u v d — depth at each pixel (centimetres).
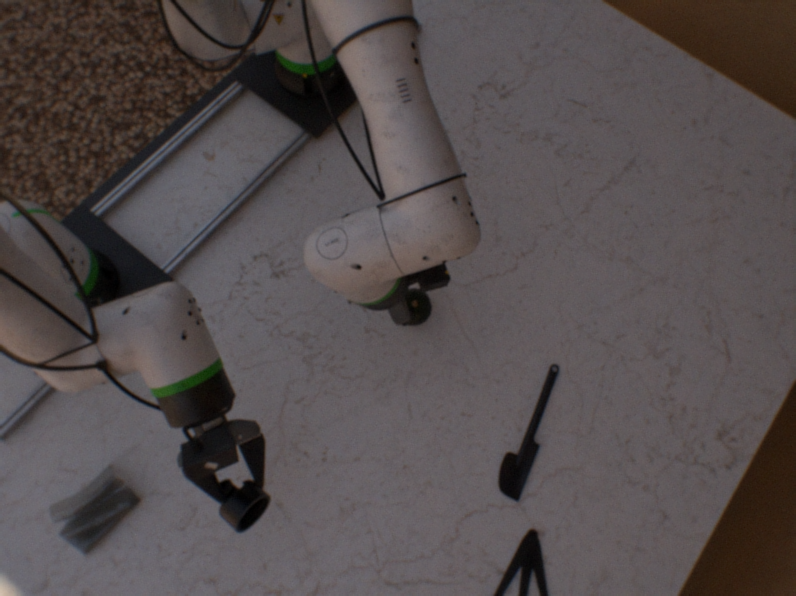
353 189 121.1
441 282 92.4
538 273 117.3
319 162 122.8
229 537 98.0
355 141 125.0
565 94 132.4
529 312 114.5
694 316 116.3
